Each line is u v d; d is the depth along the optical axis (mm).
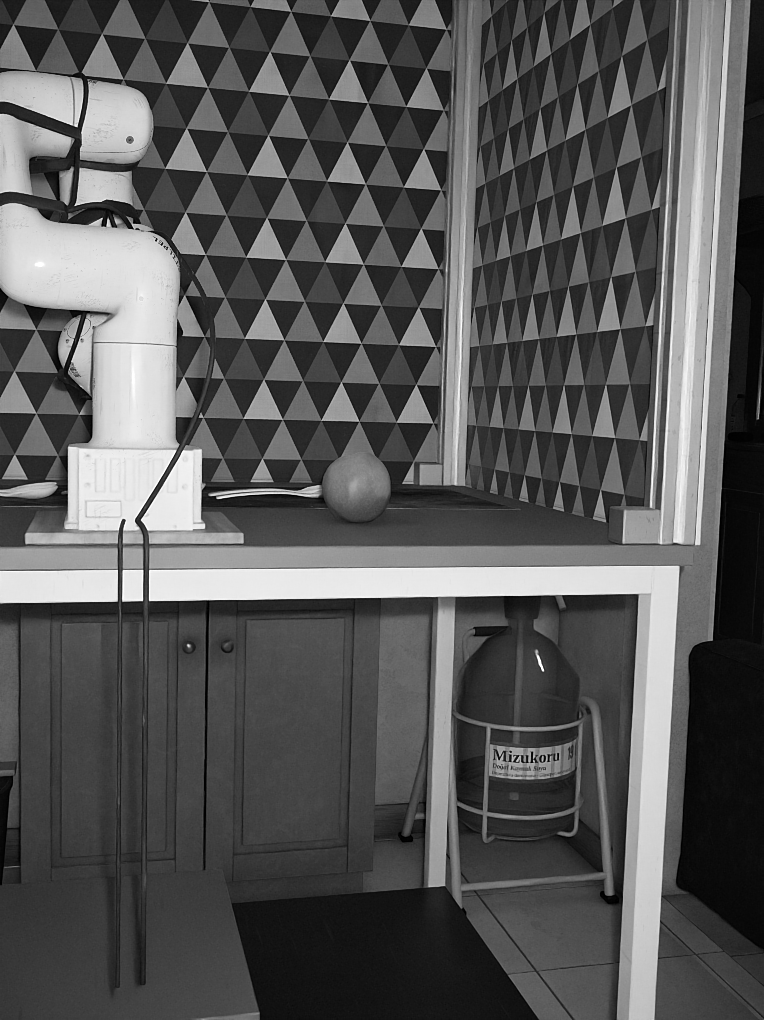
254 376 1822
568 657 2778
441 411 1890
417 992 1597
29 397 1740
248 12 1761
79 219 1225
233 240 1791
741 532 4564
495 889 2480
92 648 2167
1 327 1720
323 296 1836
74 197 1079
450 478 1880
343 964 1670
